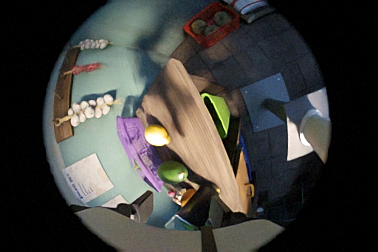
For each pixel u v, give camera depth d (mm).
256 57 479
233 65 643
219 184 165
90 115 223
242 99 711
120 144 362
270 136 615
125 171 329
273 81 457
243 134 715
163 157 277
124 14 190
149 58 710
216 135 153
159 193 400
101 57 331
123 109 427
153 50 777
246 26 366
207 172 175
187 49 836
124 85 462
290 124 141
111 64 399
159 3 224
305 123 95
